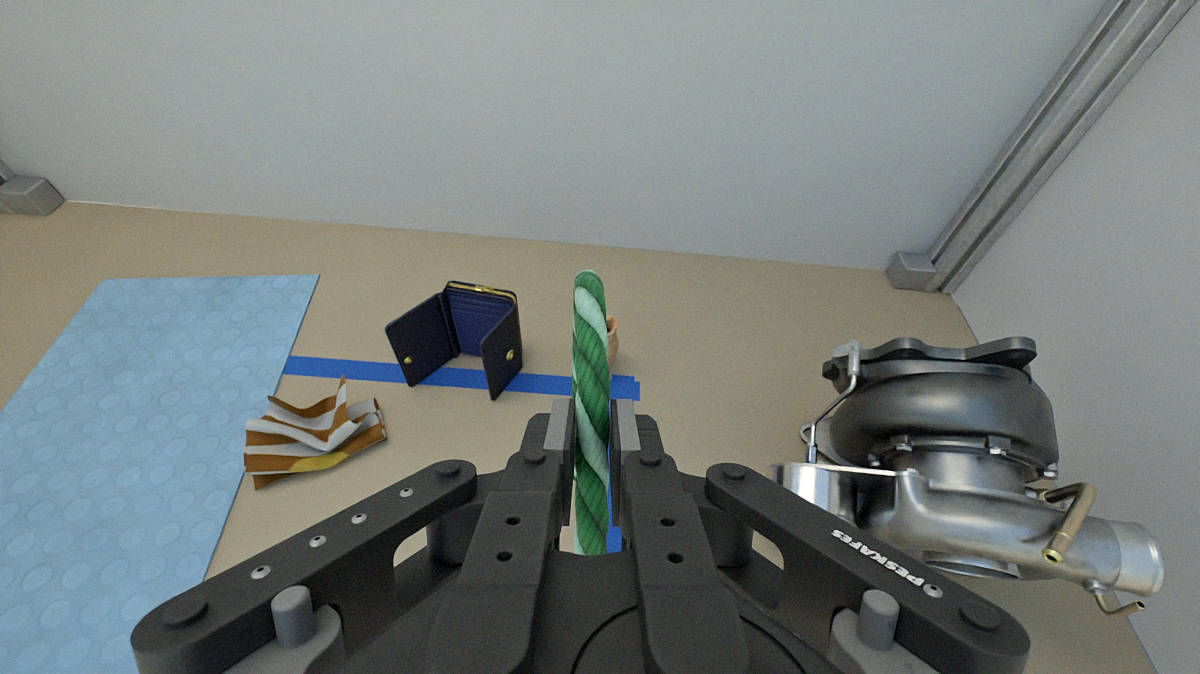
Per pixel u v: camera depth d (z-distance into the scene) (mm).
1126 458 440
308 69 540
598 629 72
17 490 439
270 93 563
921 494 355
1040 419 361
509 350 510
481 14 490
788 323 627
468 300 498
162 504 439
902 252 674
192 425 488
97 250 637
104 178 665
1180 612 391
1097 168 489
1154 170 437
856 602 84
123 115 594
